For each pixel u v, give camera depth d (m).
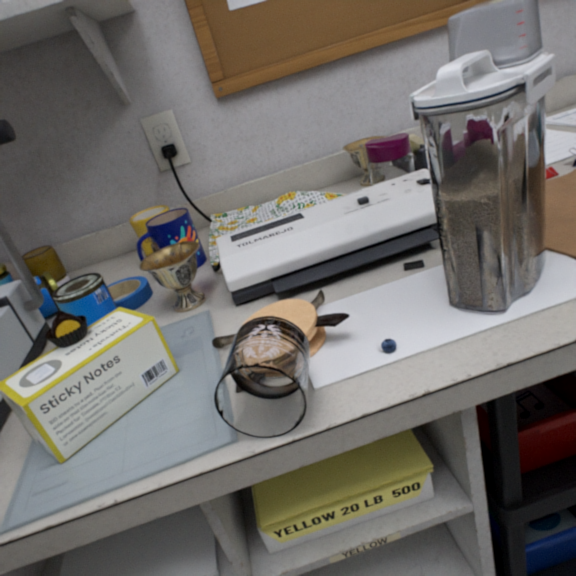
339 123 1.072
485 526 0.594
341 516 0.576
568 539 0.921
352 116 1.070
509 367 0.443
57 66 0.929
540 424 0.771
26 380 0.492
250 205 1.089
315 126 1.065
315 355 0.530
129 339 0.523
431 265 0.641
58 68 0.931
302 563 0.565
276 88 1.017
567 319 0.470
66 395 0.480
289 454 0.439
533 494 0.809
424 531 0.753
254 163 1.075
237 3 0.928
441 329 0.508
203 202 1.067
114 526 0.437
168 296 0.798
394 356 0.490
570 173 0.764
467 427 0.516
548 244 0.592
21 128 0.963
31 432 0.510
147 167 1.037
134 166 1.031
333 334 0.557
